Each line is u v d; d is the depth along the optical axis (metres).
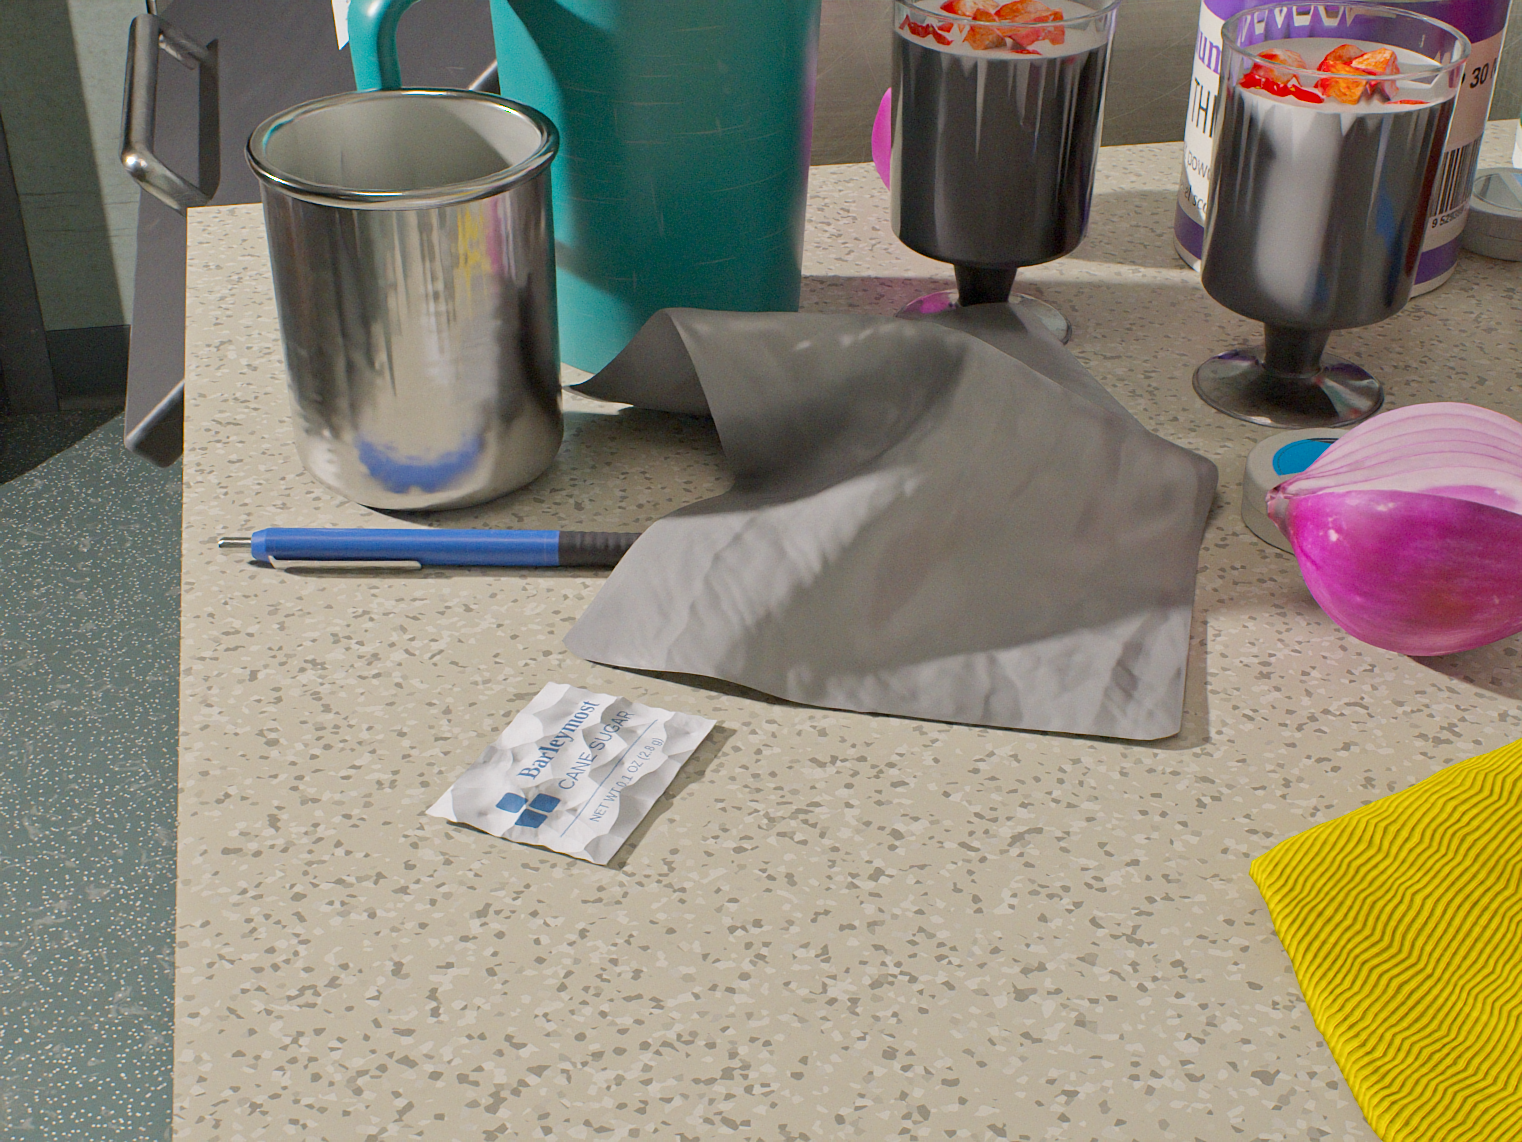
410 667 0.569
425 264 0.581
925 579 0.584
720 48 0.636
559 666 0.570
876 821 0.517
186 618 0.587
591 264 0.680
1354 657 0.576
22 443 2.469
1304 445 0.636
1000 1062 0.452
